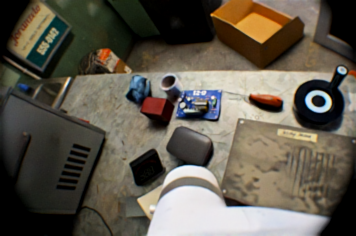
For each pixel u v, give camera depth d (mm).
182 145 385
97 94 675
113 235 389
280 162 255
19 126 314
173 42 1858
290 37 1192
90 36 1722
